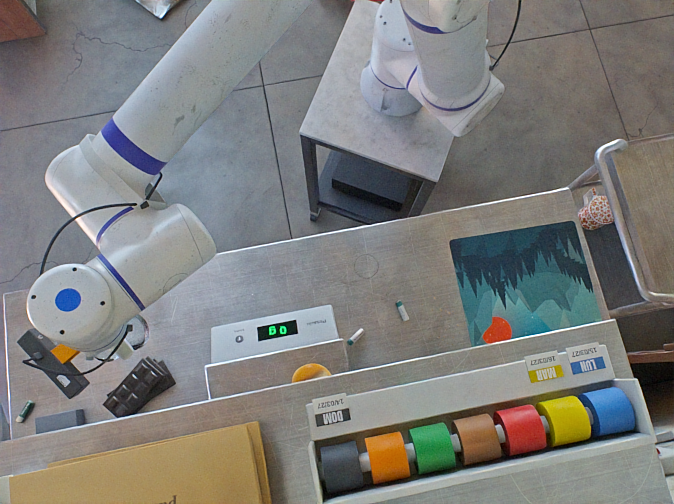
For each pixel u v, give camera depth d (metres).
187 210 0.771
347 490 0.659
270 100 2.375
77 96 2.376
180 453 0.555
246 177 2.291
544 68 2.417
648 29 2.465
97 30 2.453
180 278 0.774
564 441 0.645
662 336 2.142
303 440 0.697
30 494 0.545
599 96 2.386
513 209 1.317
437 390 0.684
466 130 1.288
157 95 0.730
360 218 2.036
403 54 1.232
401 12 1.228
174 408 0.706
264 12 0.710
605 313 1.259
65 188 0.763
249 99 2.375
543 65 2.421
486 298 1.263
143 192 0.796
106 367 1.226
